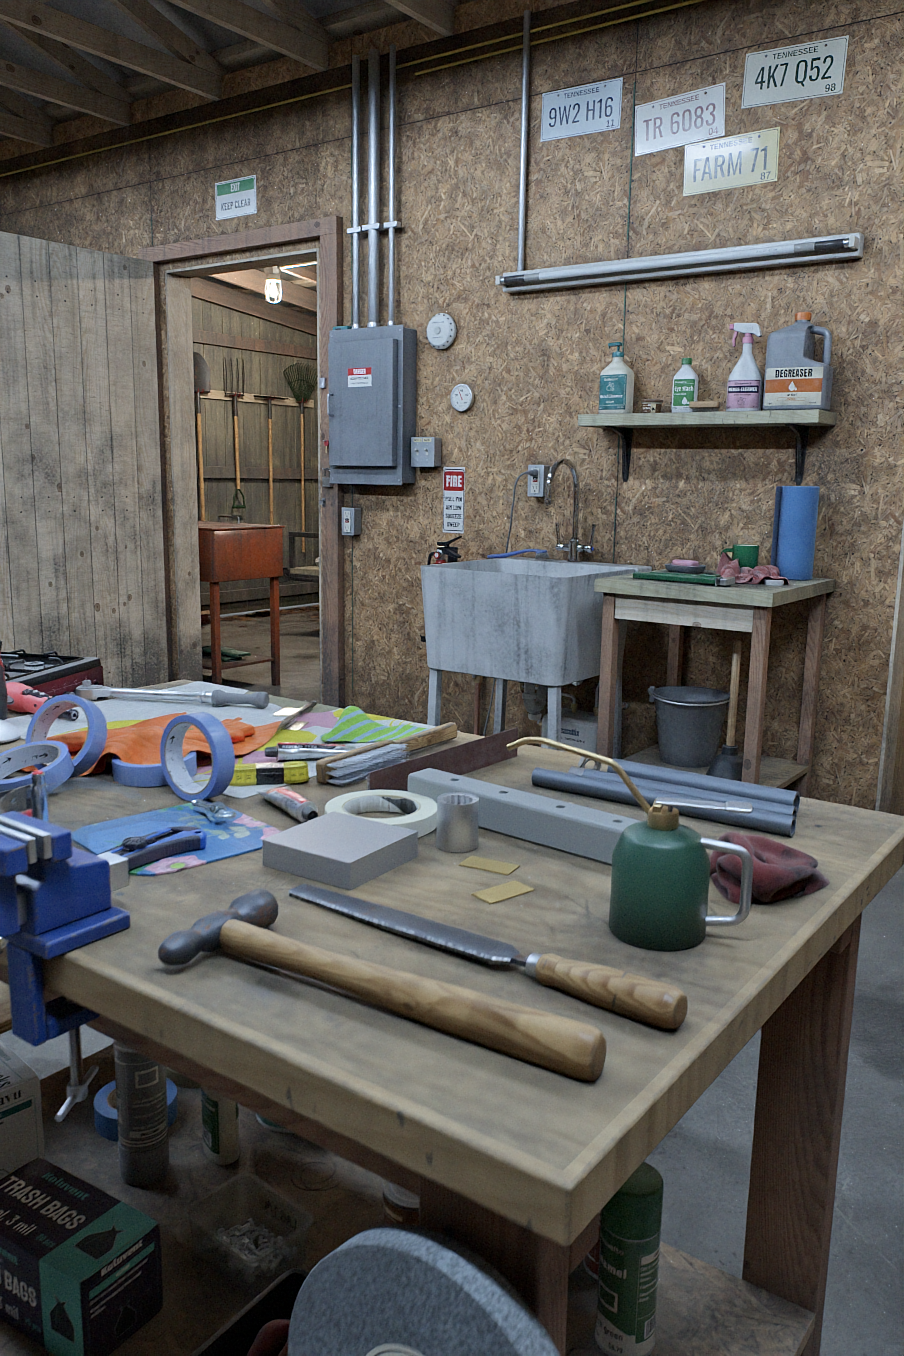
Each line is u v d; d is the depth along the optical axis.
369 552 4.341
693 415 3.268
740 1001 0.727
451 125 3.820
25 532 4.450
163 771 1.162
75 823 1.067
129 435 4.785
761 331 3.277
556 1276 0.626
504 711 3.895
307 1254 1.279
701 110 3.285
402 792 1.127
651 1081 0.628
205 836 0.992
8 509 4.378
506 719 4.059
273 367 8.578
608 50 3.434
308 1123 0.763
